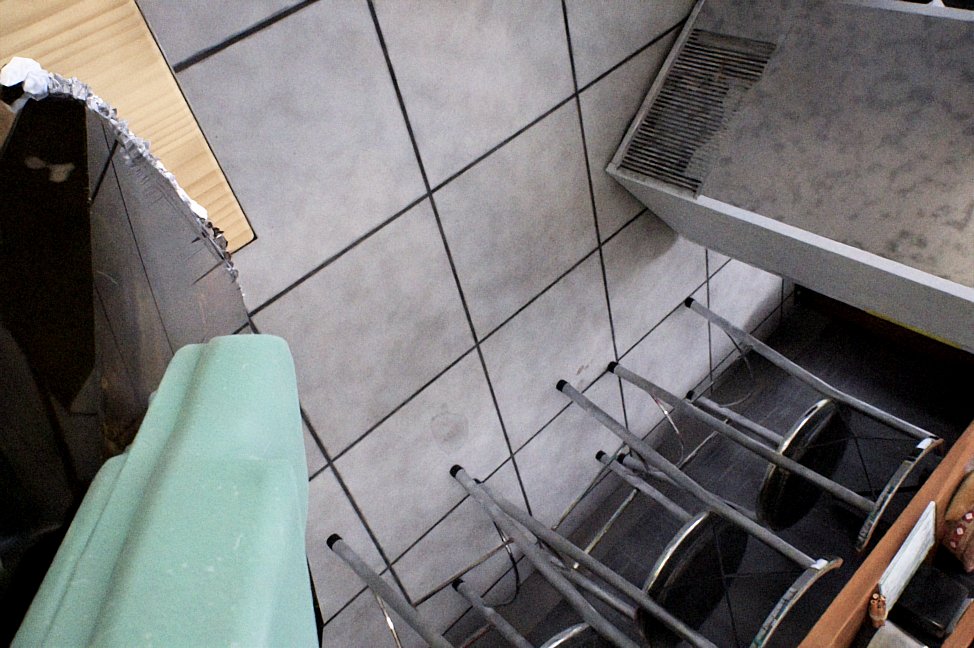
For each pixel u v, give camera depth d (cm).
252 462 6.5
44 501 7.7
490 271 166.3
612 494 243.4
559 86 158.0
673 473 178.8
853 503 175.1
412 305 155.0
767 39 160.9
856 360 261.2
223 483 6.2
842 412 196.9
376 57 127.4
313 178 128.6
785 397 256.4
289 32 116.0
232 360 7.9
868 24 149.4
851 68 149.1
